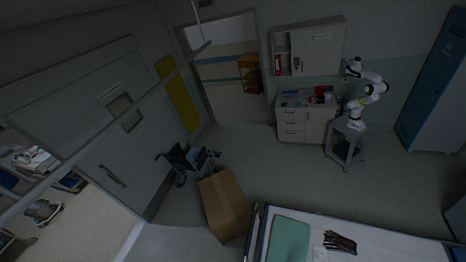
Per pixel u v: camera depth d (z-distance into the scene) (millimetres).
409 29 2105
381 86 1769
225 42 4801
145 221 2654
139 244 2492
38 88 1510
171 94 3205
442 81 1956
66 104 1714
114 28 2209
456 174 2261
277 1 2309
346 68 2080
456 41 1796
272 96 3300
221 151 3523
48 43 1651
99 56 1944
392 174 2425
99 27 2048
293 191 2562
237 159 3271
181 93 3418
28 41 1537
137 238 2564
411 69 2357
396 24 2109
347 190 2397
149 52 2720
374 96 1826
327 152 2776
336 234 1388
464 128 2140
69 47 1793
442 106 2054
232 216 1989
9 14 777
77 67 1759
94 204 3235
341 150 2616
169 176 3077
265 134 3601
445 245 1290
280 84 3077
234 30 4518
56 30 1702
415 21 2046
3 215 394
